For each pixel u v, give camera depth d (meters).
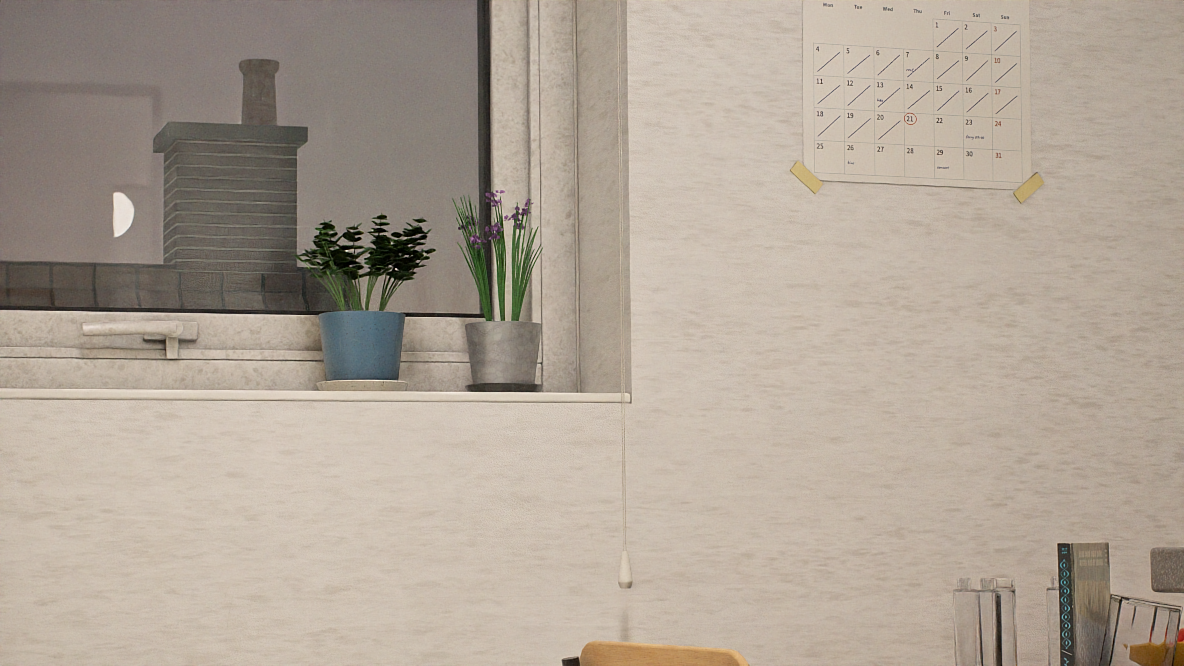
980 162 3.135
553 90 3.190
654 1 3.026
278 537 2.840
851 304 3.070
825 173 3.072
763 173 3.050
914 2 3.126
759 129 3.053
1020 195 3.147
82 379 2.988
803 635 3.017
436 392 2.909
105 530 2.784
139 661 2.784
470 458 2.914
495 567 2.912
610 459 2.964
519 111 3.190
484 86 3.196
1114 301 3.177
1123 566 3.151
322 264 2.971
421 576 2.885
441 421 2.907
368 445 2.879
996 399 3.117
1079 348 3.157
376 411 2.885
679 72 3.028
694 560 2.984
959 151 3.128
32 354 2.973
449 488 2.903
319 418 2.865
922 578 3.069
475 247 3.036
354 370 2.920
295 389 3.062
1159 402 3.184
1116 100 3.200
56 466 2.774
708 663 2.469
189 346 3.043
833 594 3.033
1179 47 3.234
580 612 2.938
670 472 2.984
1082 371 3.156
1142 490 3.167
